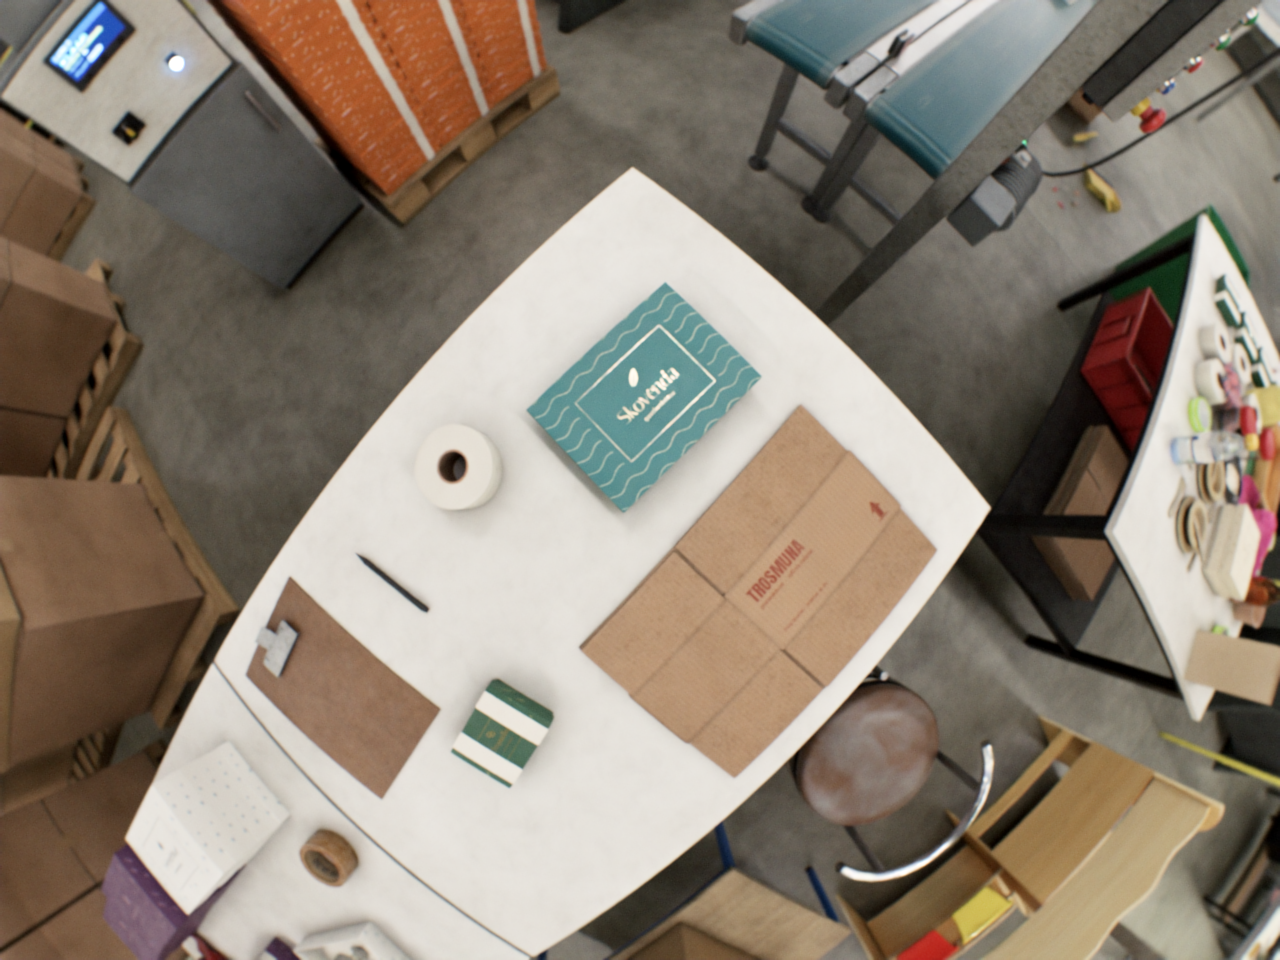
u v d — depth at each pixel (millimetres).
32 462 1185
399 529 643
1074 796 983
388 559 641
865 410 654
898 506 641
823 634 632
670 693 627
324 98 850
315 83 793
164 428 1429
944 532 646
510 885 616
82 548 881
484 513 645
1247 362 618
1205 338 649
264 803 587
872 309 1460
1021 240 1484
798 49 675
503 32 1085
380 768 621
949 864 1301
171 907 397
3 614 501
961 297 1466
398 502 644
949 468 651
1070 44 246
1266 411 598
